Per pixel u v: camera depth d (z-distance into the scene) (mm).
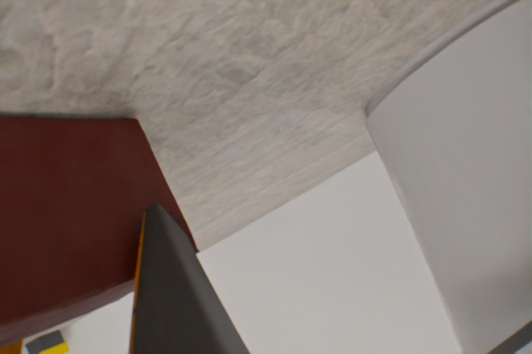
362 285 662
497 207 219
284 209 703
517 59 205
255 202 500
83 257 94
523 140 205
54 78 95
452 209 246
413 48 231
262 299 714
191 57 123
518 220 211
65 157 104
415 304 635
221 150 230
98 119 122
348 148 477
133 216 115
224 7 107
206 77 140
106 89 114
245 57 141
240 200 427
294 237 698
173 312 77
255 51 140
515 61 205
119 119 130
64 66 93
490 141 217
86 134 115
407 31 198
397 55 228
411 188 280
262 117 213
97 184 110
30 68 86
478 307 245
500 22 209
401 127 267
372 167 659
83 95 110
